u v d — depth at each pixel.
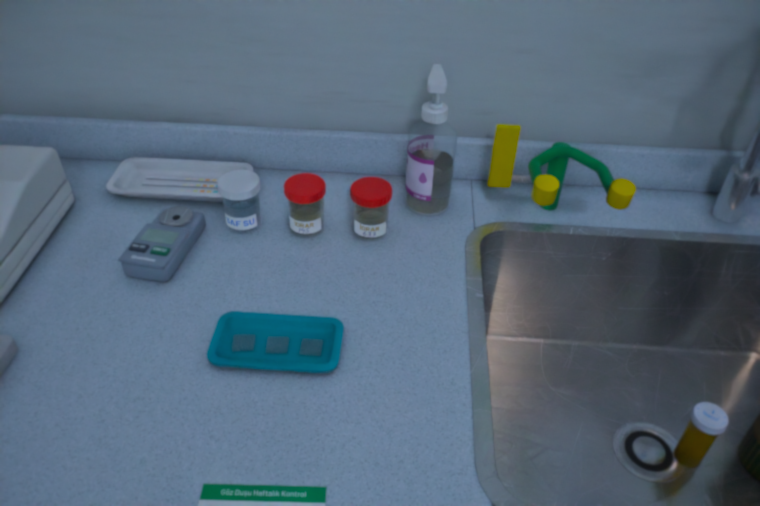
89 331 0.683
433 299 0.727
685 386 0.886
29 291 0.727
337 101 0.873
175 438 0.587
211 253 0.781
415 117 0.880
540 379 0.891
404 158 0.891
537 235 0.823
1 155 0.772
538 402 0.862
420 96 0.860
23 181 0.734
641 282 0.862
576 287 0.876
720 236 0.817
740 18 0.765
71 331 0.683
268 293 0.730
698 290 0.863
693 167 0.868
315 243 0.798
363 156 0.893
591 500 0.758
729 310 0.883
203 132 0.887
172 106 0.896
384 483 0.557
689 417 0.848
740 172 0.805
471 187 0.897
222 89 0.874
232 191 0.766
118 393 0.624
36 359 0.654
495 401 0.862
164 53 0.846
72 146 0.917
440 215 0.844
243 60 0.845
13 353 0.654
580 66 0.817
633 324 0.913
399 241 0.803
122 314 0.702
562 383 0.887
